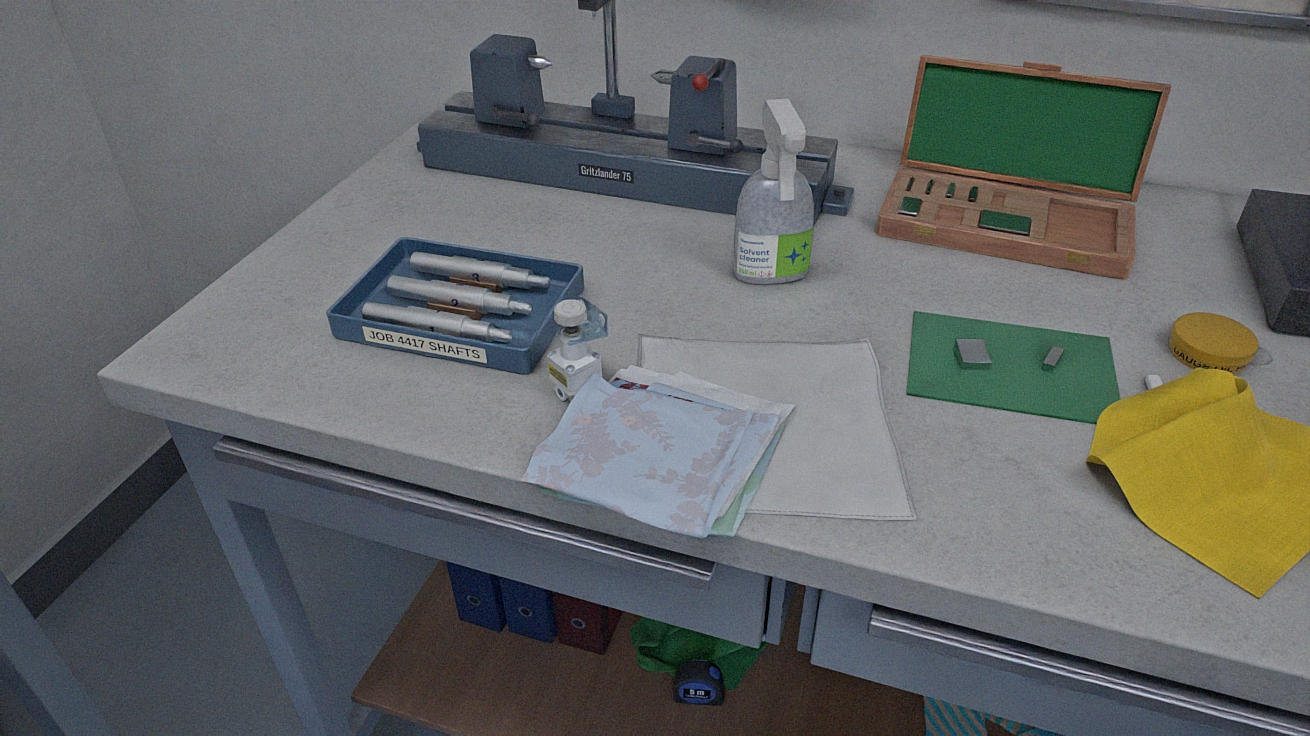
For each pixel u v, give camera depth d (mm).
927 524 709
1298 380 834
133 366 877
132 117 1636
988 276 973
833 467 756
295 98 1490
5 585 908
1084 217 1027
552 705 1371
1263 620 637
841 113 1207
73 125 1624
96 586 1803
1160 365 854
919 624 697
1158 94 995
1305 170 1066
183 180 1688
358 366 872
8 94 1504
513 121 1139
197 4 1444
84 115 1640
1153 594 656
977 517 714
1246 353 828
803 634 799
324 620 1733
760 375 845
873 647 750
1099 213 1033
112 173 1718
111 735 1079
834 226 1057
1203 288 949
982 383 834
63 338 1688
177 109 1589
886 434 784
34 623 949
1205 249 1007
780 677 1401
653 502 712
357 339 895
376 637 1702
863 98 1186
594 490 720
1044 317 915
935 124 1089
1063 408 806
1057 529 703
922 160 1110
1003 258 999
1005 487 738
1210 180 1106
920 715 1349
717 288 964
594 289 966
